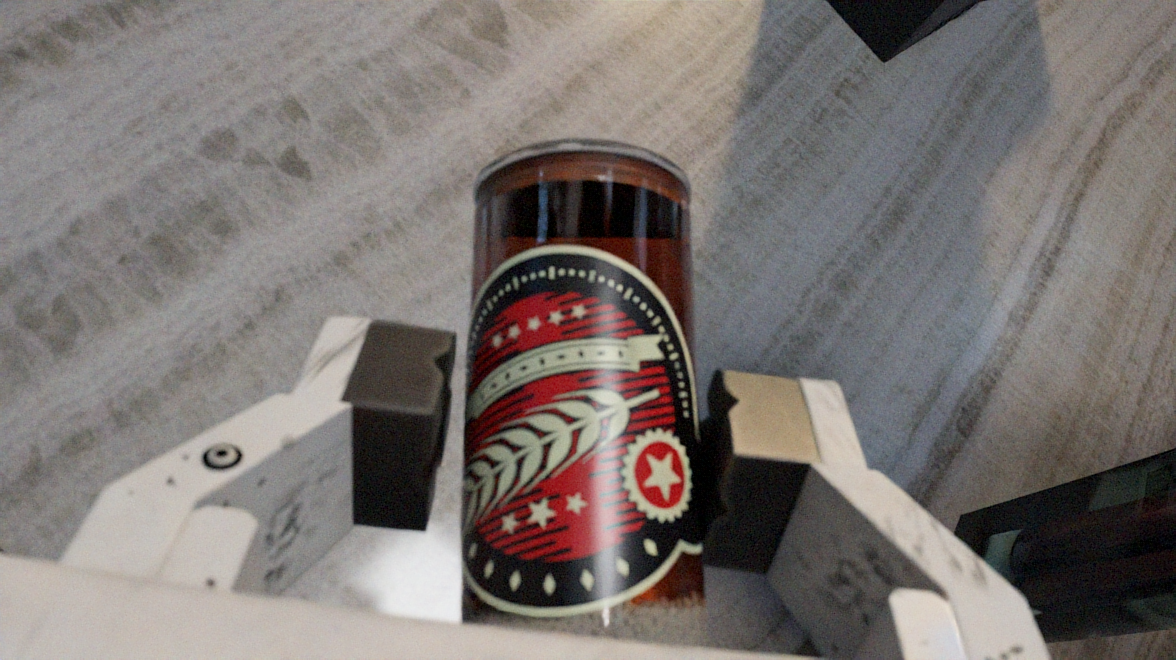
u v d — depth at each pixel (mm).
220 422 366
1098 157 597
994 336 506
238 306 386
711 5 537
